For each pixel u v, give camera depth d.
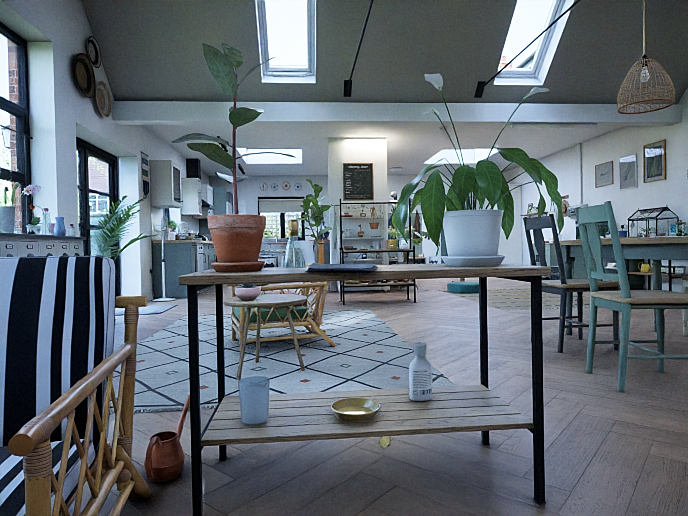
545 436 1.729
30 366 1.141
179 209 8.784
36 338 1.162
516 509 1.255
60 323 1.185
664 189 6.697
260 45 5.641
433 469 1.490
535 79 6.184
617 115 6.285
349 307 5.631
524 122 6.224
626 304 2.213
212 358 3.075
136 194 6.589
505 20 5.453
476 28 5.494
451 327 4.096
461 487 1.375
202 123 5.952
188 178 8.868
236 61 1.375
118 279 6.520
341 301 6.270
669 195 6.608
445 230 1.426
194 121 5.853
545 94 6.178
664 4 5.455
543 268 1.259
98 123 5.332
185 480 1.452
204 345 3.506
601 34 5.655
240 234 1.295
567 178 9.132
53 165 4.387
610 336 3.557
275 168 10.696
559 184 9.420
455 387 1.634
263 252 10.181
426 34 5.502
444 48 5.637
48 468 0.717
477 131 7.625
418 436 1.752
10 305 1.172
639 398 2.129
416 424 1.300
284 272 1.252
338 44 5.510
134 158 6.582
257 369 2.767
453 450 1.626
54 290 1.205
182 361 3.008
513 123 6.228
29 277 1.203
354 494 1.349
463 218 1.358
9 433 1.096
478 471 1.471
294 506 1.292
